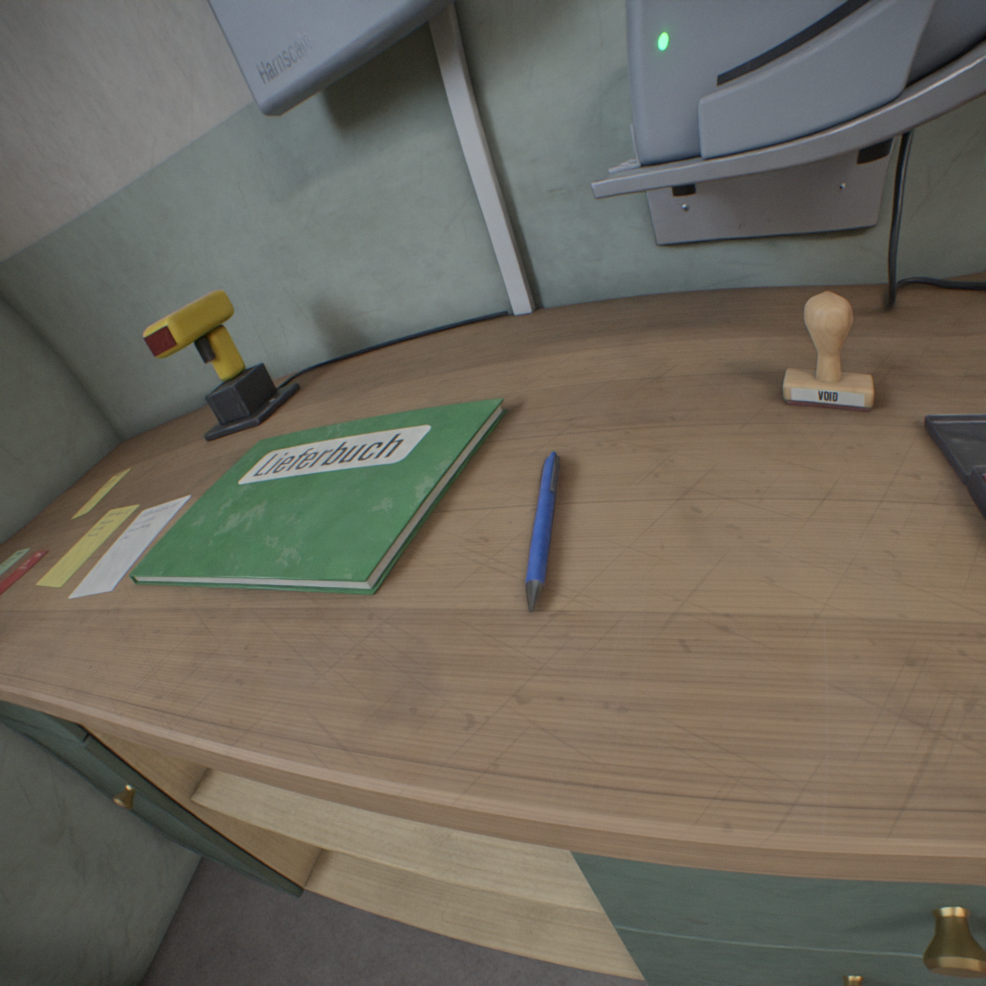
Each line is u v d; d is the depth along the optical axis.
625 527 0.290
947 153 0.399
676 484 0.304
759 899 0.284
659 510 0.292
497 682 0.242
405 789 0.219
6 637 0.475
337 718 0.253
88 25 0.506
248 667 0.298
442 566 0.309
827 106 0.226
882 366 0.349
